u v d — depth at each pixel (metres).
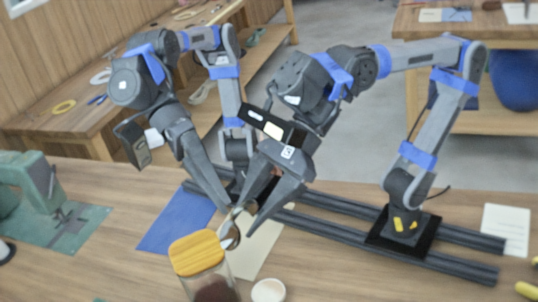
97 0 2.581
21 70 2.106
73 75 2.412
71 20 2.401
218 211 1.140
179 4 3.335
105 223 1.191
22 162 1.075
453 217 0.941
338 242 0.961
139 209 1.215
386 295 0.813
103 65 2.431
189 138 0.596
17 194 1.425
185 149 0.611
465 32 1.821
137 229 1.142
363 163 2.461
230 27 0.919
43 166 1.109
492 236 0.829
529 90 2.015
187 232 1.093
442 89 0.796
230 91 1.003
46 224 1.241
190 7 3.150
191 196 1.217
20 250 1.157
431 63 0.695
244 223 1.079
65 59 2.383
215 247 0.810
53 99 2.151
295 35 4.190
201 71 3.574
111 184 1.355
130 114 2.945
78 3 2.438
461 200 0.979
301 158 0.603
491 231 0.877
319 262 0.924
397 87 3.121
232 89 0.999
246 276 0.931
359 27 4.327
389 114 2.837
